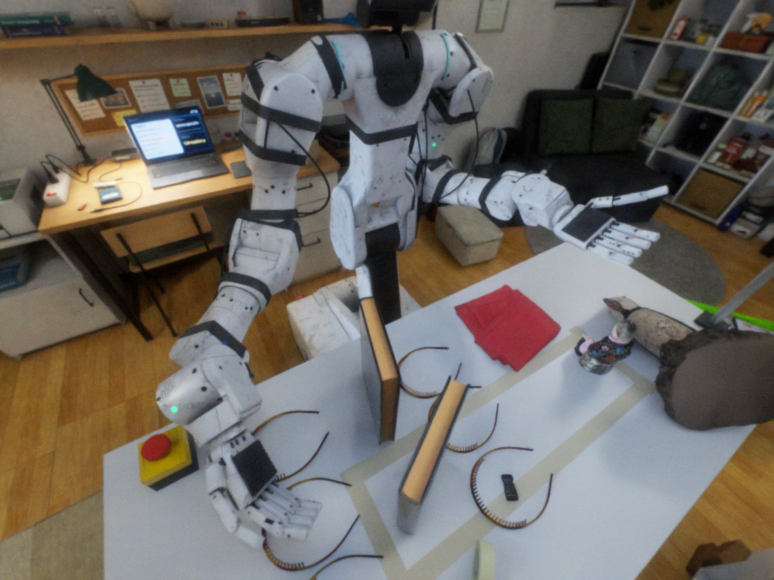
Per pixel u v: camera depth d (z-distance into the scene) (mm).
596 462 590
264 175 620
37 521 1152
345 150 1801
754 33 2366
